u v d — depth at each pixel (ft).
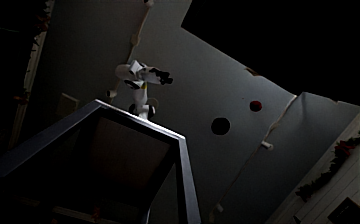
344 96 1.586
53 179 9.336
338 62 1.021
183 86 8.270
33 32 6.282
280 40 1.149
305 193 10.286
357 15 0.613
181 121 8.876
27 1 5.832
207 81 8.295
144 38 7.411
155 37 7.437
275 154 10.137
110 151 2.408
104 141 2.349
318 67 1.251
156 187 2.544
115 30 7.208
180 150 2.053
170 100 8.445
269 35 1.164
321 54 1.036
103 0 6.817
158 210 10.768
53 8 6.755
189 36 7.548
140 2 6.953
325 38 0.853
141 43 7.466
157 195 10.361
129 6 6.965
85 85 7.841
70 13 6.862
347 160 9.400
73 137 8.631
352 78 1.130
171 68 7.936
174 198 10.560
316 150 10.316
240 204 11.241
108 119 2.249
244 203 11.243
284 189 11.150
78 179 2.447
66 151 8.852
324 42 0.892
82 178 2.493
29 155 1.033
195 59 7.899
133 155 2.463
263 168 10.408
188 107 8.653
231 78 8.354
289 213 10.998
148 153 2.475
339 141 10.074
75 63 7.494
